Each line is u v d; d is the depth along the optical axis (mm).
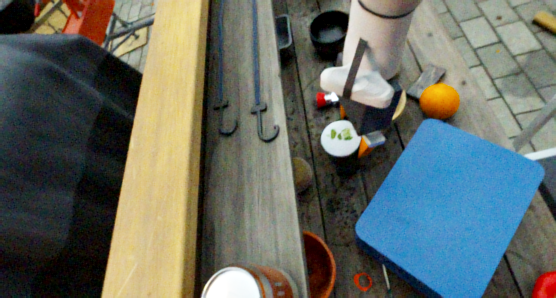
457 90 643
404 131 639
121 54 2816
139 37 2851
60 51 1267
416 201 461
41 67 1106
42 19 2850
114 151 1368
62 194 1078
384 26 299
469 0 1838
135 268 278
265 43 542
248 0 623
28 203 954
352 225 584
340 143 516
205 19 460
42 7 3094
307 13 915
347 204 604
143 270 274
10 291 904
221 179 435
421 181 472
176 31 441
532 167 431
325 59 804
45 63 1120
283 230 371
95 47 1410
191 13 451
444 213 441
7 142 947
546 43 1549
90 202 1184
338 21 802
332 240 582
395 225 455
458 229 425
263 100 480
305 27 888
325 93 752
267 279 249
